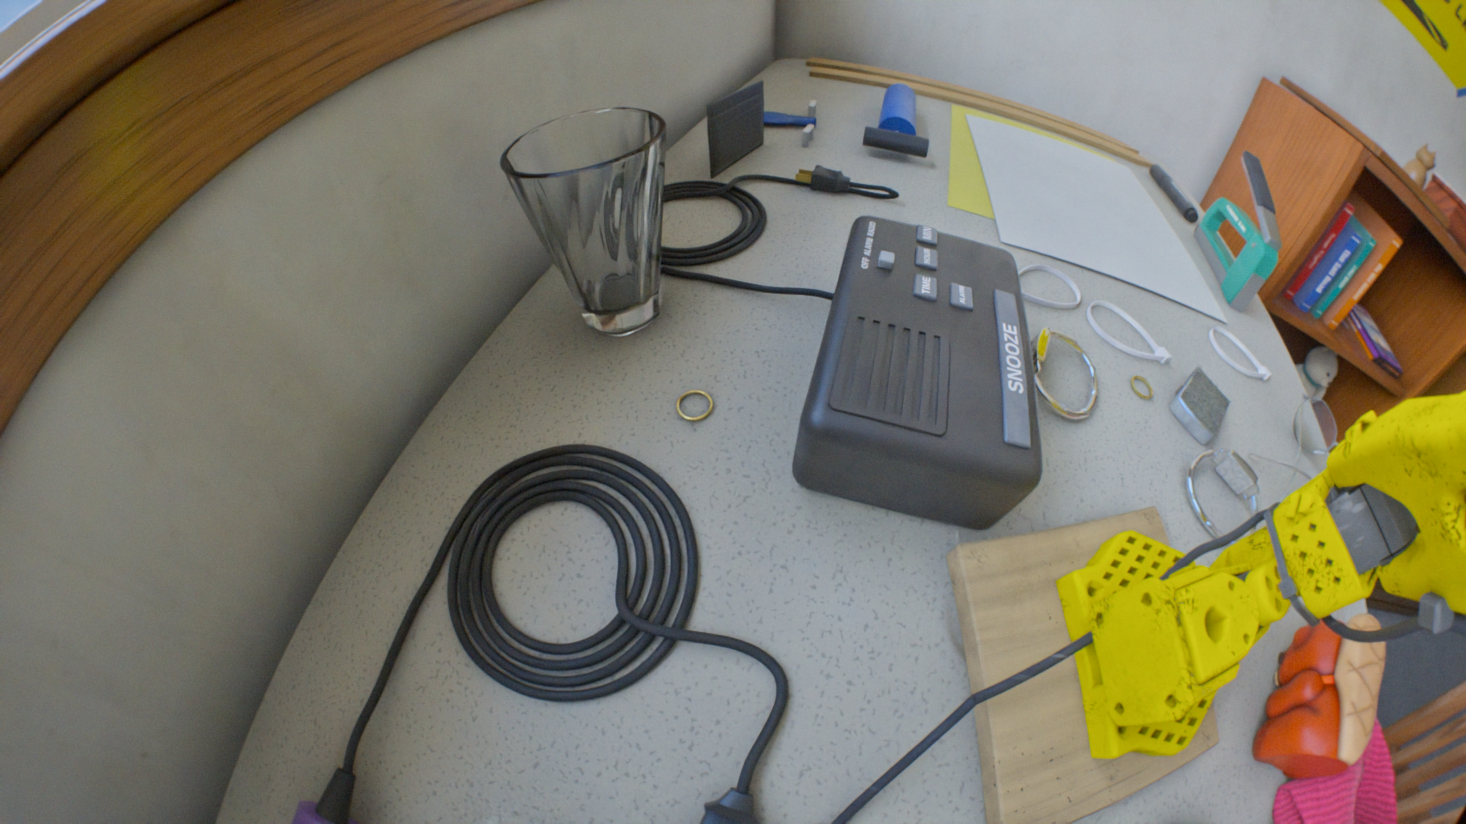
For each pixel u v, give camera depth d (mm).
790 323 300
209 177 106
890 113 440
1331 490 80
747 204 383
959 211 386
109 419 87
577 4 288
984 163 450
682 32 447
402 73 187
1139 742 113
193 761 105
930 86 627
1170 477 217
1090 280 330
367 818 125
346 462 231
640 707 171
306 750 139
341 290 203
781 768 154
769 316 305
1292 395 246
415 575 204
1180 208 423
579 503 230
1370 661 63
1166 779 118
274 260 158
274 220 152
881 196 391
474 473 241
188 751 104
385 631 185
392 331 247
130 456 98
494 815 138
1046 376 269
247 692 156
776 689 172
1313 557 82
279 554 187
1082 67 549
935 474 179
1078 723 136
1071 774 123
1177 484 214
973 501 185
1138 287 327
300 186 159
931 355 198
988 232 366
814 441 189
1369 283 292
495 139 276
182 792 90
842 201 392
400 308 249
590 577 207
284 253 163
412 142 215
